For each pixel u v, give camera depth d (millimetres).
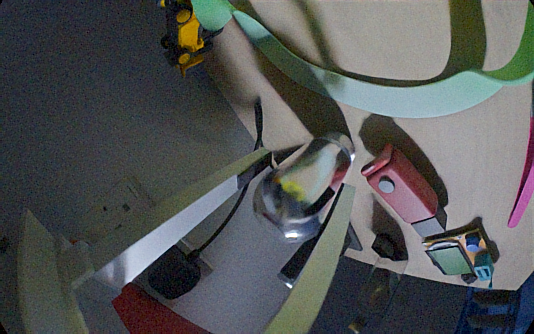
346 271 342
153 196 176
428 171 81
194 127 208
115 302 73
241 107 196
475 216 59
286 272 166
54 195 103
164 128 188
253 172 95
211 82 223
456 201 70
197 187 73
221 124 227
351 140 118
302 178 87
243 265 223
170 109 193
